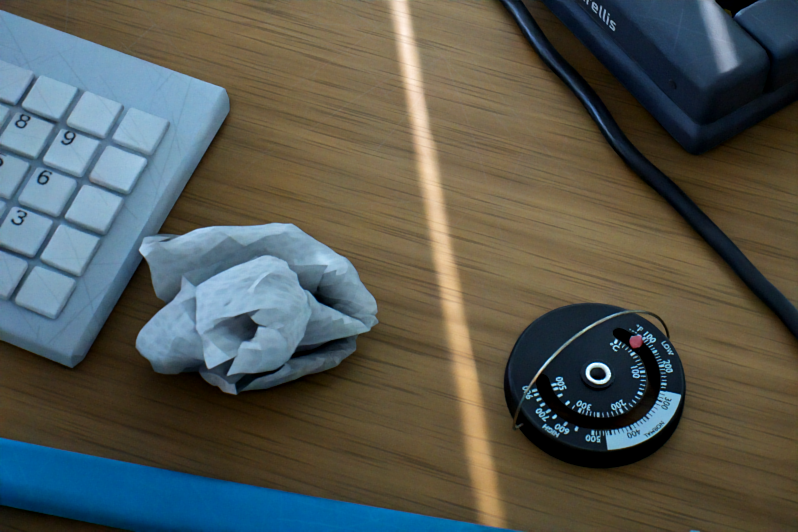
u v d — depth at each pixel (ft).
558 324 2.245
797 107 2.547
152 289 2.257
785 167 2.475
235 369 2.042
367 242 2.334
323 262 2.203
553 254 2.348
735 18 2.450
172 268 2.186
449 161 2.431
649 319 2.296
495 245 2.350
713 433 2.195
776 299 2.306
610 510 2.115
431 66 2.536
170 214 2.334
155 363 2.118
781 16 2.446
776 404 2.229
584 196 2.414
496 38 2.581
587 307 2.265
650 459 2.165
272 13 2.573
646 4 2.438
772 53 2.412
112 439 2.115
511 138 2.466
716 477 2.156
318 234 2.335
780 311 2.299
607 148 2.470
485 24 2.596
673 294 2.324
